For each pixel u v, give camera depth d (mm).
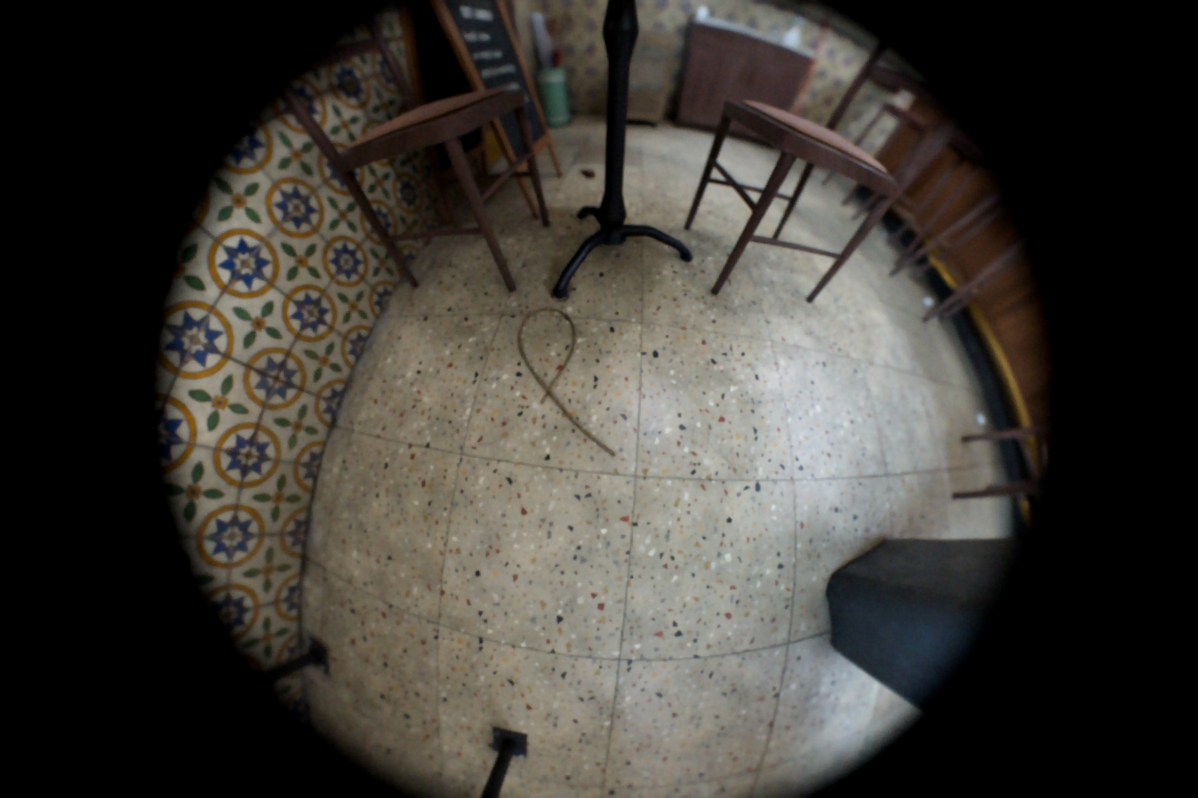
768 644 337
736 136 1469
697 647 346
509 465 480
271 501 302
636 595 391
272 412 323
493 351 579
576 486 469
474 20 250
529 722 273
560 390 543
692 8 692
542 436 504
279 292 305
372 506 428
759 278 706
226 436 214
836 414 531
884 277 811
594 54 1126
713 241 771
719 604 379
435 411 519
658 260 713
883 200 308
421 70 300
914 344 653
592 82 1363
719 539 429
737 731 254
